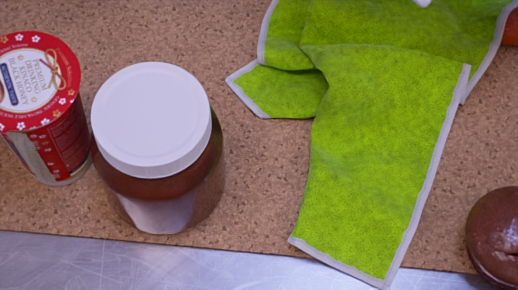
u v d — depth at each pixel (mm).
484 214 570
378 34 643
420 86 622
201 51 671
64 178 610
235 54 669
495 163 628
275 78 657
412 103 624
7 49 543
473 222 572
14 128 519
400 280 594
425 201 615
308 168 627
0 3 690
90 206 615
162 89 530
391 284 593
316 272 597
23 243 607
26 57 540
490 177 623
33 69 536
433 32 645
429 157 626
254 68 661
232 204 615
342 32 646
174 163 511
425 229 606
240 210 613
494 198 575
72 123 555
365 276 592
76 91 529
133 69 535
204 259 601
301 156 631
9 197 618
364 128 627
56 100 527
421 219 609
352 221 597
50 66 537
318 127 629
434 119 626
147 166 507
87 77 661
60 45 544
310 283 593
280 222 609
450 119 626
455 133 639
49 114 523
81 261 601
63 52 542
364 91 610
